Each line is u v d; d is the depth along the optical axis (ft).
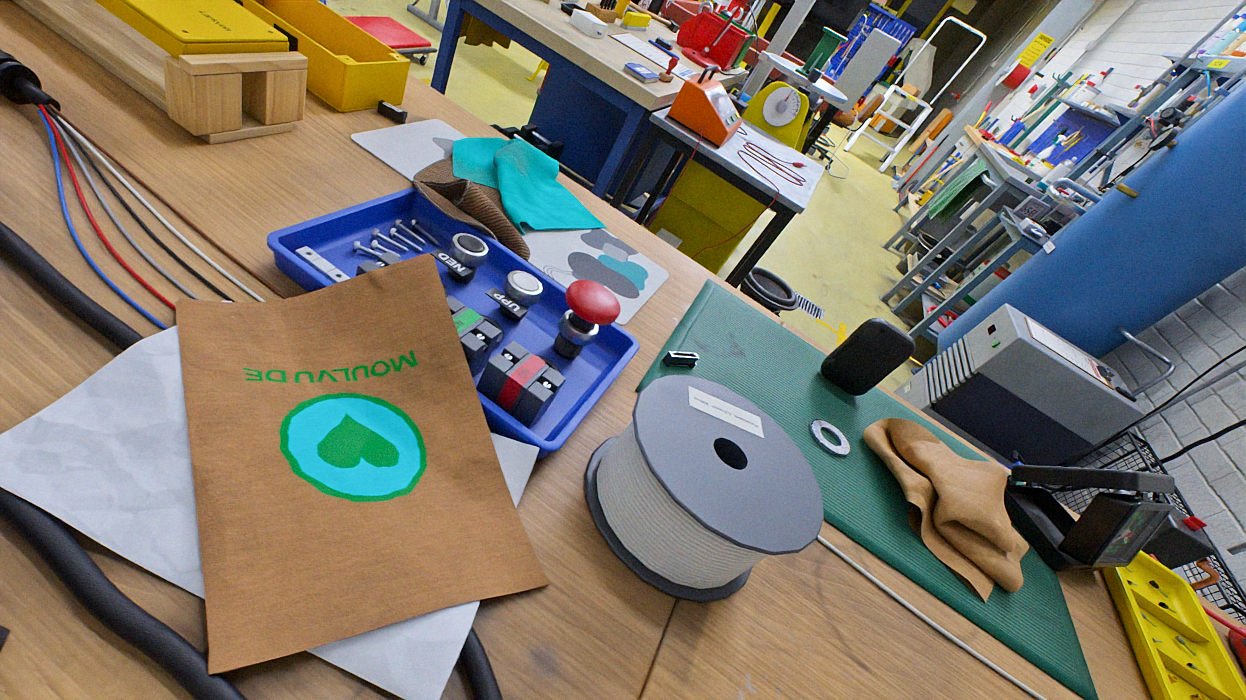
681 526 0.892
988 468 1.401
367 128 1.714
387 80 1.793
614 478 1.002
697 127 4.999
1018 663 1.199
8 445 0.699
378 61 1.877
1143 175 6.782
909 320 11.589
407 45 10.236
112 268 0.992
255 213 1.242
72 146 1.132
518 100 11.567
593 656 0.846
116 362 0.830
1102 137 12.251
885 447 1.484
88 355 0.863
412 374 1.023
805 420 1.526
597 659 0.845
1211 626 1.513
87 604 0.630
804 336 1.902
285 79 1.412
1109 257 6.914
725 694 0.887
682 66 6.244
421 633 0.740
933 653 1.122
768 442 1.040
